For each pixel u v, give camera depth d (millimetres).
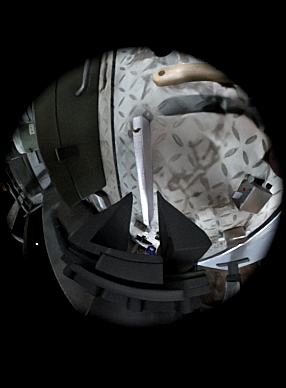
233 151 58
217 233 125
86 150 149
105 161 200
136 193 199
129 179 187
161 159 124
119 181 228
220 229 117
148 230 271
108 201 301
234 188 76
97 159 188
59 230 369
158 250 182
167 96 65
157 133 104
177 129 87
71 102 65
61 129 79
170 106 72
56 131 73
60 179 113
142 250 1790
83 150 142
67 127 87
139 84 65
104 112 121
